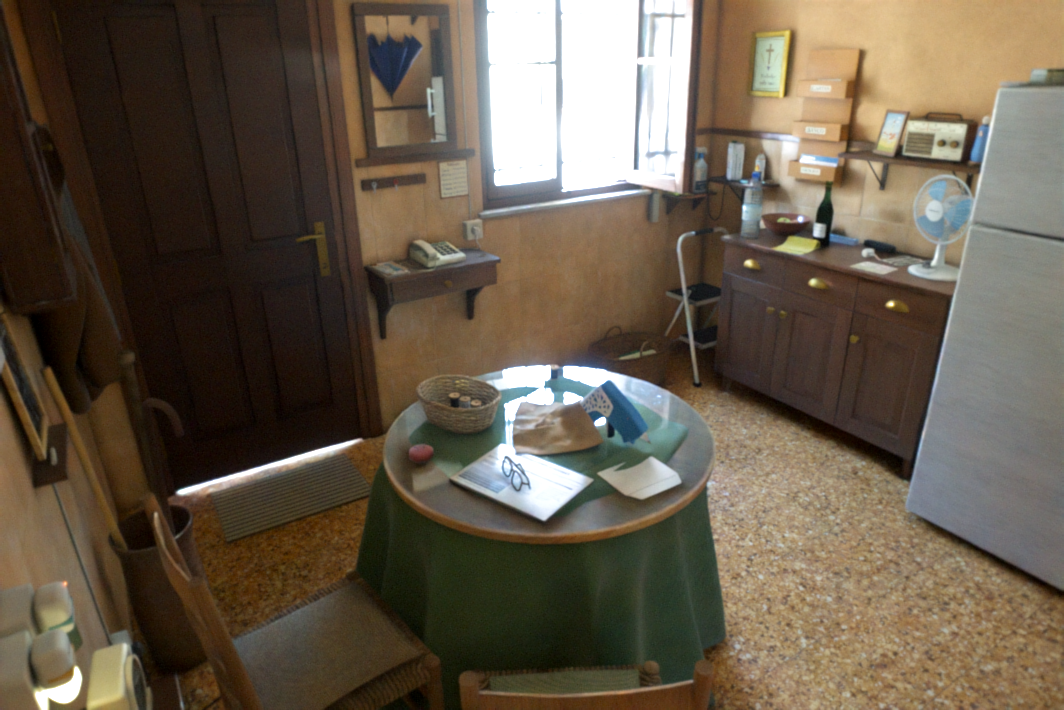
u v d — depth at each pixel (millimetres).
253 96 2630
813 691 1971
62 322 1843
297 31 2633
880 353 2868
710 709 1927
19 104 1397
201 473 2995
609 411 1801
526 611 1584
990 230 2199
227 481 3057
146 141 2490
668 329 3972
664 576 1780
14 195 1442
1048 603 2254
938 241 2746
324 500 2898
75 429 1768
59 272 1533
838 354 3044
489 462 1743
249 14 2539
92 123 2380
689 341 3880
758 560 2501
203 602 1149
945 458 2502
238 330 2883
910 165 2813
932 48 2816
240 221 2760
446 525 1561
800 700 1944
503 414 2003
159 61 2430
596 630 1659
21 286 1502
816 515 2737
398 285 2928
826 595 2327
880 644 2122
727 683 2007
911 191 3033
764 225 3462
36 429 1363
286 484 3015
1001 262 2190
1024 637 2125
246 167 2700
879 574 2413
